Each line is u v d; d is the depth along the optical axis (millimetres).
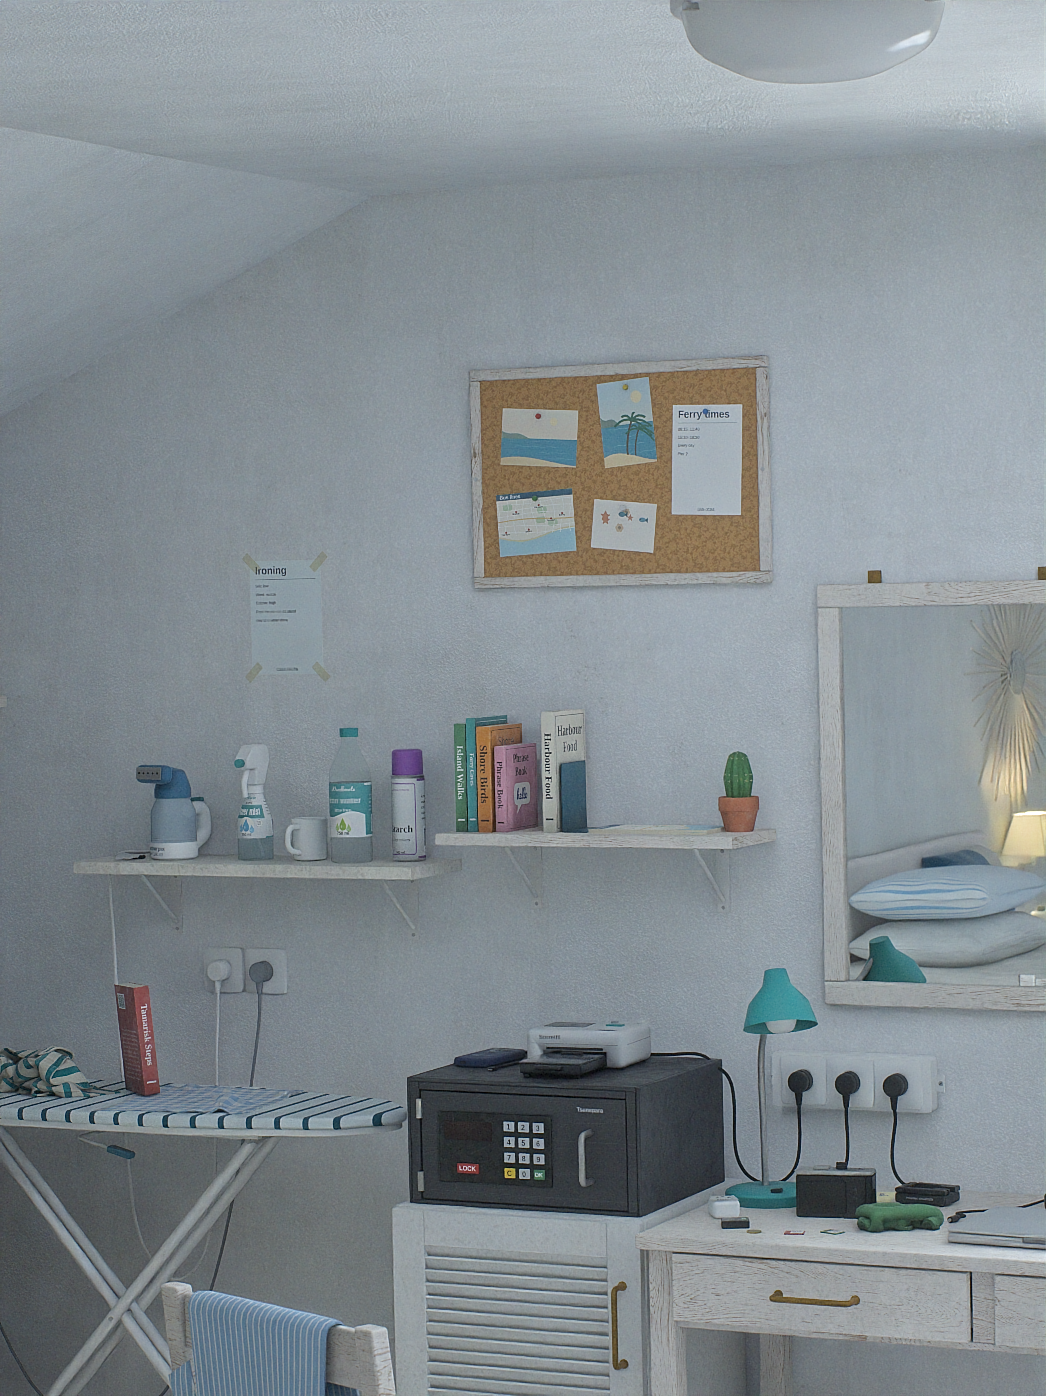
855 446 6010
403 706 6409
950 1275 5425
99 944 6714
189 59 4686
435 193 6336
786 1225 5693
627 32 4539
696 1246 5600
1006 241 5879
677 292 6140
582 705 6253
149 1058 6365
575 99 5165
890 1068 5993
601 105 5237
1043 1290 5361
